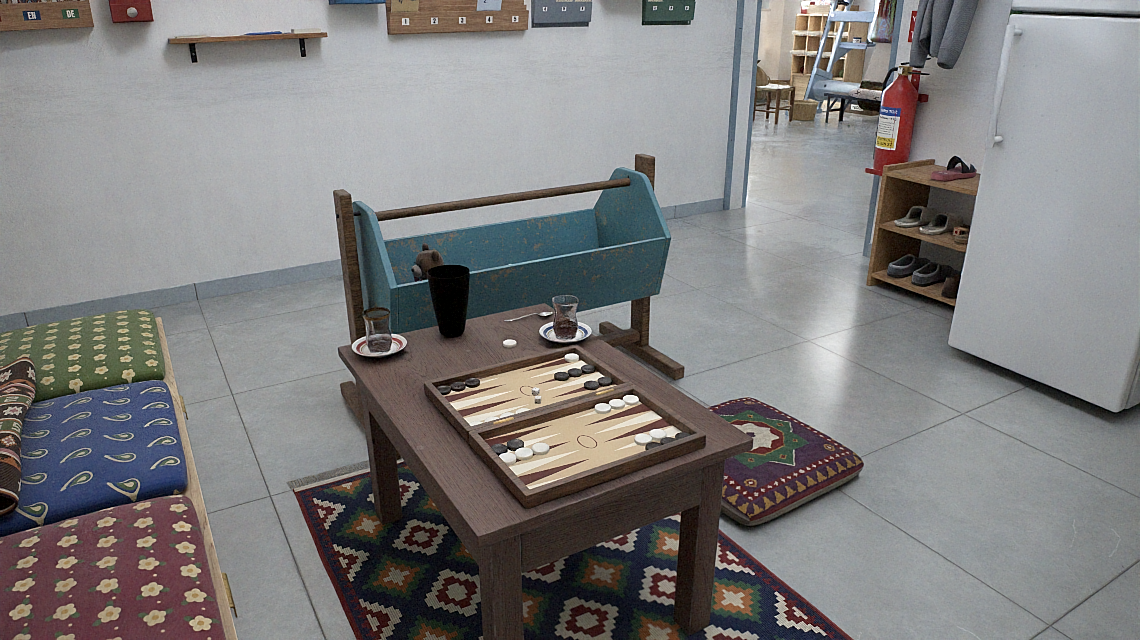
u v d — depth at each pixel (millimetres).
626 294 2257
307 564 1613
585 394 1368
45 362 1588
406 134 3287
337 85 3077
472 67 3334
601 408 1342
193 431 2119
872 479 1888
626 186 2336
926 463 1949
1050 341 2214
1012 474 1897
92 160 2730
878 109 7260
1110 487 1835
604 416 1328
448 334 1654
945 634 1414
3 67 2504
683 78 3907
